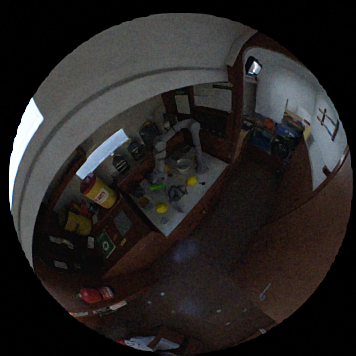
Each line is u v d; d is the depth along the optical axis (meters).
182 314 0.712
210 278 1.041
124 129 0.793
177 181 0.933
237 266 0.945
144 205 0.741
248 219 1.379
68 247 0.382
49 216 0.351
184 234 1.153
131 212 0.748
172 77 0.215
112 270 0.514
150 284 0.892
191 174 0.945
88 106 0.123
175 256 1.307
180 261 1.256
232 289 0.857
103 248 0.596
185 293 0.956
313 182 0.426
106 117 0.172
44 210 0.343
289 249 0.357
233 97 0.467
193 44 0.122
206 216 1.552
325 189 0.203
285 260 0.321
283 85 0.487
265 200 1.455
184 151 1.077
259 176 1.711
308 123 0.522
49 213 0.351
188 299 0.887
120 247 0.607
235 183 1.744
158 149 0.573
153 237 0.753
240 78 0.322
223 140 0.814
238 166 1.918
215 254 1.226
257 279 0.435
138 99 0.202
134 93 0.183
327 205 0.152
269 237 0.761
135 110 0.765
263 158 1.819
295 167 0.936
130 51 0.078
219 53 0.193
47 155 0.089
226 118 0.600
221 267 1.102
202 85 0.523
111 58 0.068
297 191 0.702
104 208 0.812
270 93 0.776
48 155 0.092
